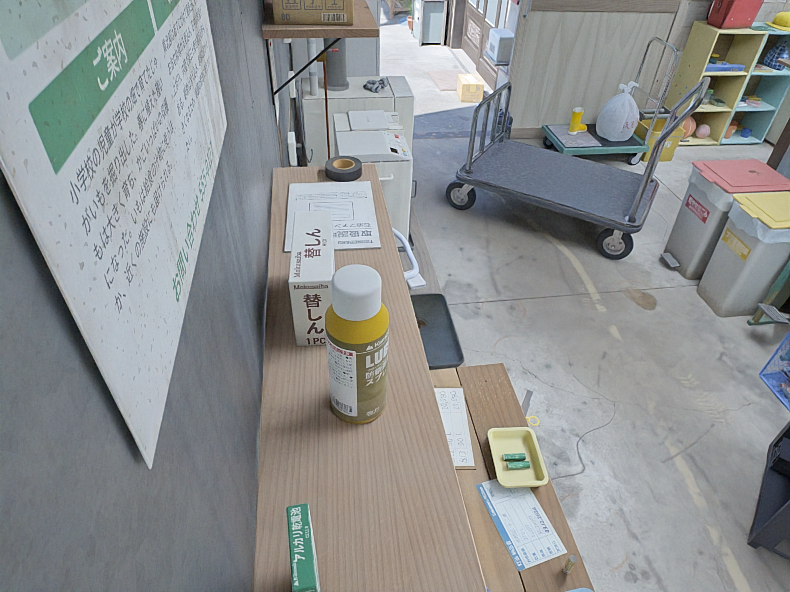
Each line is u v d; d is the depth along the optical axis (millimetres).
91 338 174
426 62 5683
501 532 1015
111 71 208
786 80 4046
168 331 262
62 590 151
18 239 143
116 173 207
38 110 150
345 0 969
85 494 171
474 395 1269
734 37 4013
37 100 149
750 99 4263
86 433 175
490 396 1268
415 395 610
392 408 595
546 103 4089
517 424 1209
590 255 3062
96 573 173
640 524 1839
